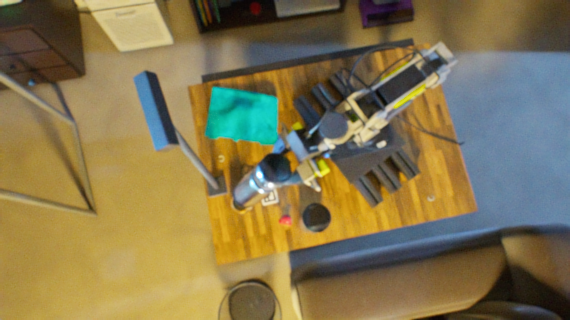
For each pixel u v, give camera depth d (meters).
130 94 2.205
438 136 1.428
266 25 2.306
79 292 2.001
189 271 2.035
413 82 1.022
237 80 1.447
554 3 2.385
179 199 2.103
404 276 1.437
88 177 2.102
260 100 1.411
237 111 1.399
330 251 2.074
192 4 1.965
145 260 2.039
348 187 1.384
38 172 2.109
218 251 1.331
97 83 2.211
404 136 1.425
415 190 1.389
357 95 1.006
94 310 1.987
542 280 1.321
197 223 2.082
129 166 2.129
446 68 1.031
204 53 2.263
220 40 2.280
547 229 1.354
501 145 2.208
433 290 1.430
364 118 0.969
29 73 2.010
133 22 2.002
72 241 2.047
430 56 1.092
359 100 0.999
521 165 2.190
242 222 1.351
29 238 2.044
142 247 2.051
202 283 2.026
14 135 2.143
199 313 1.998
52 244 2.042
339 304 1.418
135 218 2.078
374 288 1.429
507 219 2.131
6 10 1.673
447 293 1.433
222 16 2.234
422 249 1.506
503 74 2.289
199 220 2.085
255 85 1.445
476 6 2.367
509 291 1.466
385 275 1.439
